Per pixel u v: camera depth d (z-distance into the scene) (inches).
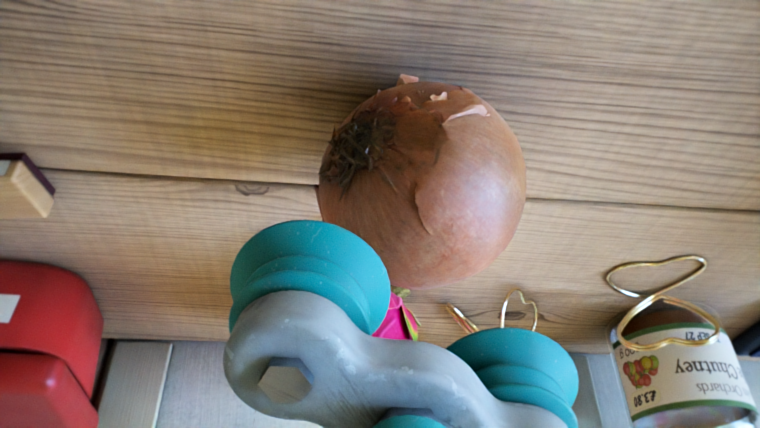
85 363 13.17
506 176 7.20
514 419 4.15
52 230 11.73
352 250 4.40
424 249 7.11
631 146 9.87
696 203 11.23
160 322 15.30
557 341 16.65
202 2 7.52
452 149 6.90
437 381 3.81
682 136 9.69
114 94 8.79
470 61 8.33
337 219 7.58
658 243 12.40
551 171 10.38
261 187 10.72
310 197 10.92
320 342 3.68
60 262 12.75
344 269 4.25
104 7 7.58
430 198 6.83
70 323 12.31
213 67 8.37
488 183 7.01
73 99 8.87
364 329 4.15
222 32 7.89
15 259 12.62
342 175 7.29
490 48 8.15
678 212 11.53
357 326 4.12
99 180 10.48
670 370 13.61
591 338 16.49
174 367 16.04
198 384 15.85
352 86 8.69
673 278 13.66
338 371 3.78
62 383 11.33
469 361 4.79
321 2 7.52
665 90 8.85
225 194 10.82
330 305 3.89
